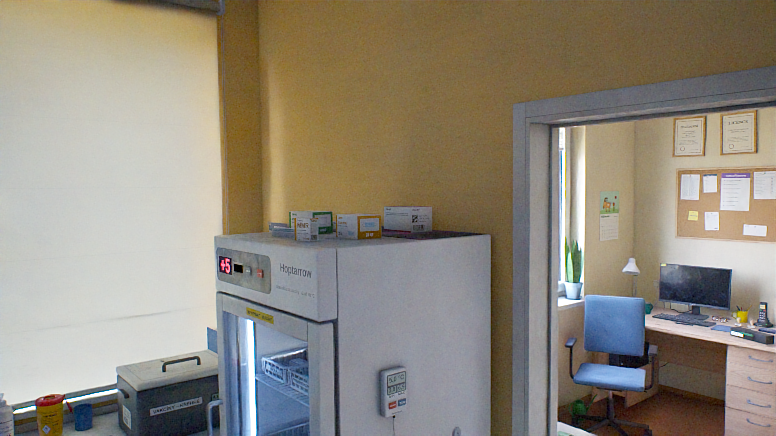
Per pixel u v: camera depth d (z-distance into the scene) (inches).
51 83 91.80
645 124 203.92
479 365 67.79
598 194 193.64
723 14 49.50
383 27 84.62
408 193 82.11
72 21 93.34
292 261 56.68
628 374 164.25
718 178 185.78
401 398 59.07
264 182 115.31
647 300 206.39
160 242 103.46
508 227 68.61
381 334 58.29
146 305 102.31
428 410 62.87
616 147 199.60
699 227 191.03
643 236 206.43
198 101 106.84
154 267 102.92
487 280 68.07
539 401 68.23
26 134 89.90
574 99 60.48
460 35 73.04
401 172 83.06
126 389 88.99
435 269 62.66
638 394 190.98
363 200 90.35
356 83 90.31
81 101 94.62
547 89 63.52
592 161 190.58
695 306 186.41
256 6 113.82
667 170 198.74
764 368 152.27
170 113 103.73
